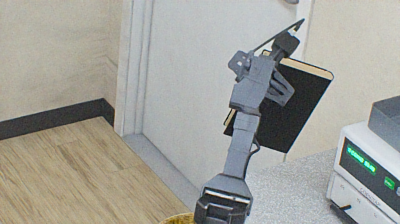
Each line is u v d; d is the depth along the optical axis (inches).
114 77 162.24
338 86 114.68
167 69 153.49
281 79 86.24
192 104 149.46
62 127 164.91
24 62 155.15
